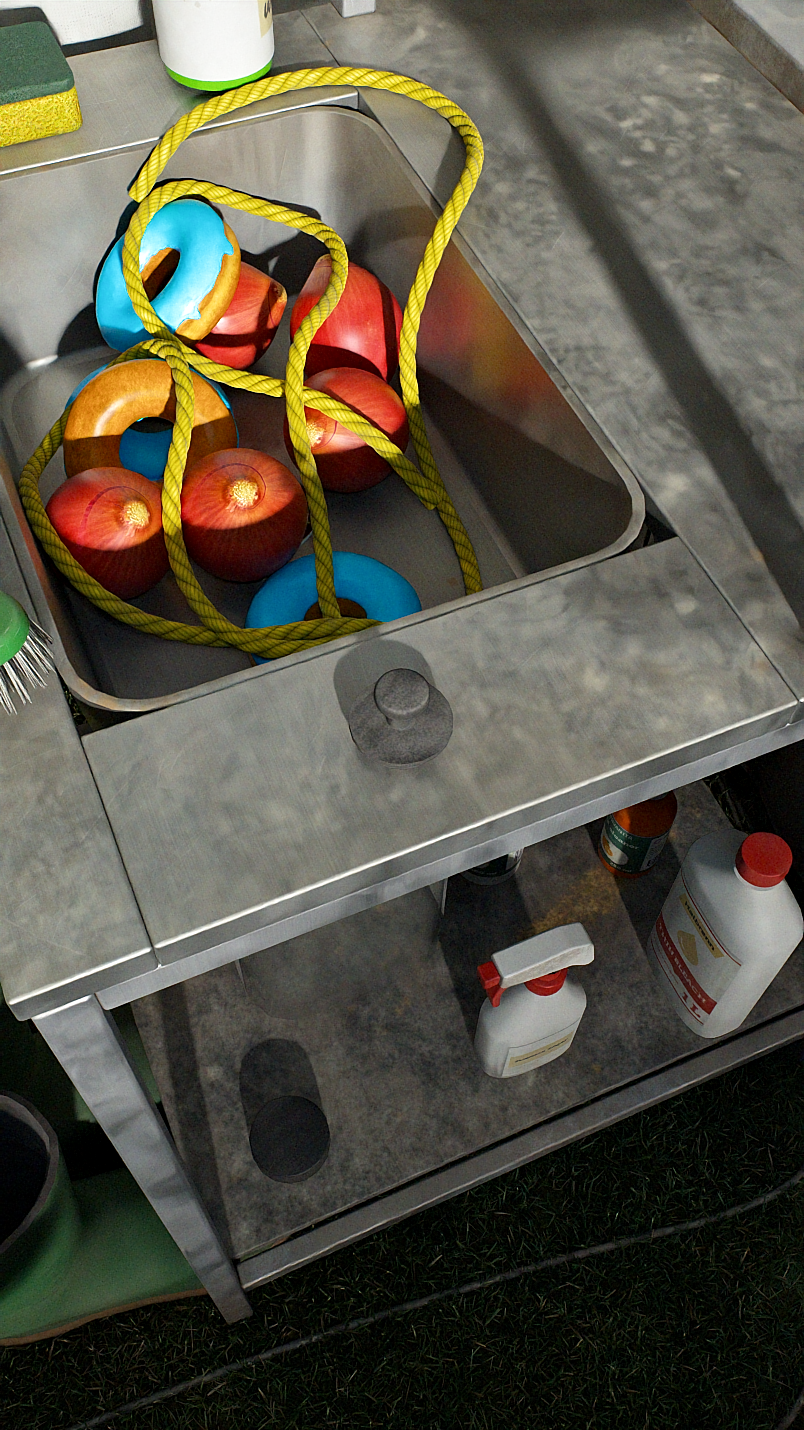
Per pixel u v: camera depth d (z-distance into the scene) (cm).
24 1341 108.8
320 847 48.3
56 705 51.6
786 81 43.3
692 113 75.7
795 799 125.9
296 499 65.5
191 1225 79.0
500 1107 108.9
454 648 53.6
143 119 74.3
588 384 62.7
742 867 94.3
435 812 49.2
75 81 76.3
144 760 50.3
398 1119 108.2
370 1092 109.4
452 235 69.1
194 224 71.7
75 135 73.3
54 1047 49.2
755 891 95.5
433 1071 110.5
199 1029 112.2
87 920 46.5
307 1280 113.5
